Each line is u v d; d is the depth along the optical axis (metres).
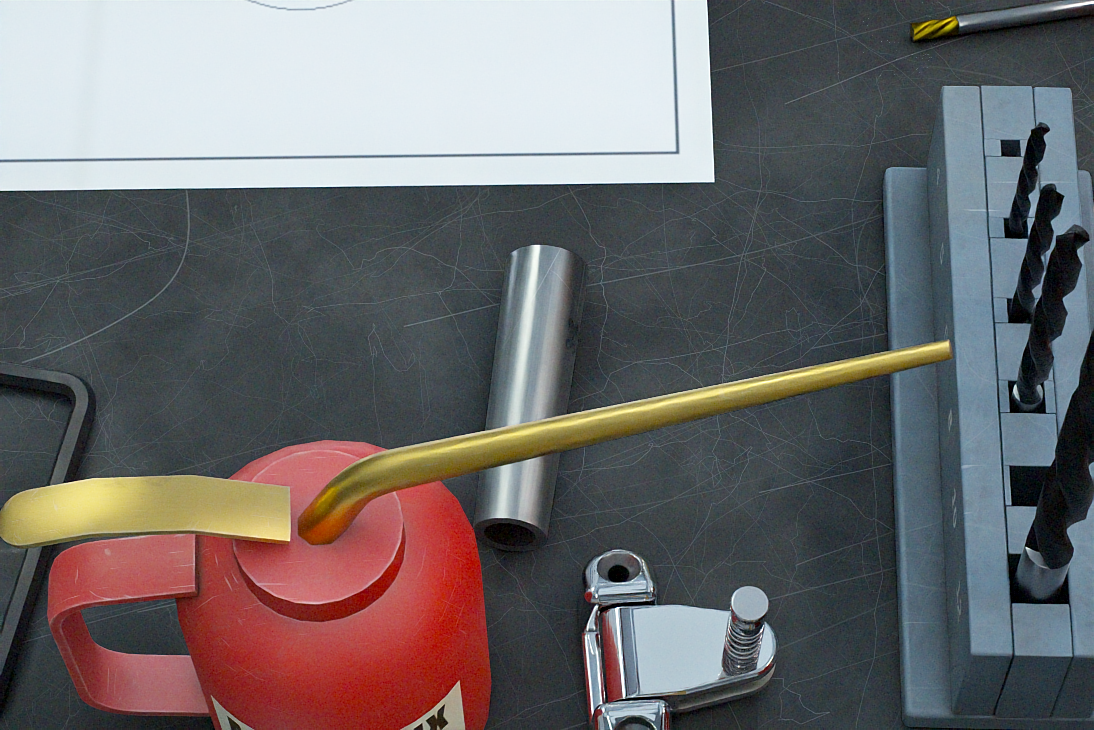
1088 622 0.658
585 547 0.725
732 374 0.752
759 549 0.724
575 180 0.785
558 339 0.734
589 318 0.761
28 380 0.747
